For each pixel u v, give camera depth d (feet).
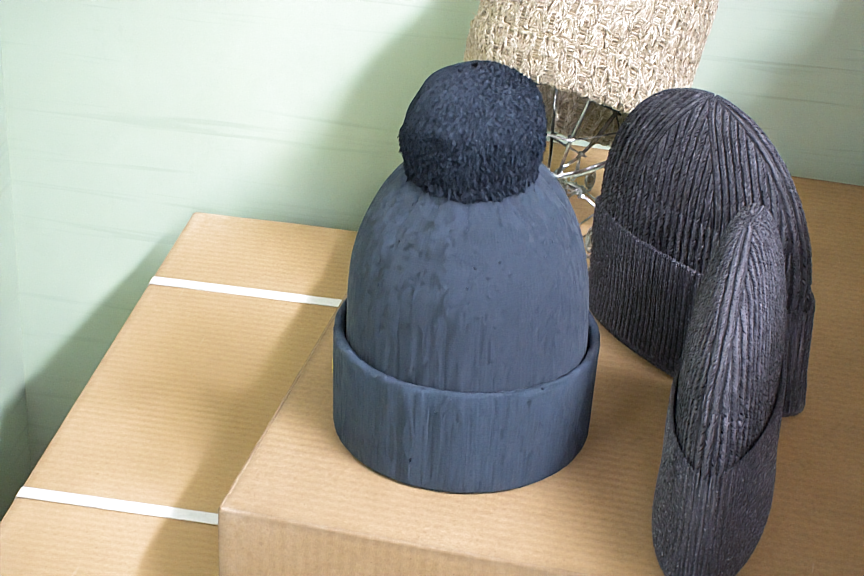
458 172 4.063
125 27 6.052
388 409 4.233
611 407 4.611
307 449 4.415
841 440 4.531
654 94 4.669
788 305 4.473
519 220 4.112
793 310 4.460
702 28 5.007
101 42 6.092
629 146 4.718
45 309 6.607
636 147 4.681
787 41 5.665
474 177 4.068
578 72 4.845
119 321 6.573
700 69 5.757
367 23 5.890
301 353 5.393
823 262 5.268
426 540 4.143
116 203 6.357
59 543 4.619
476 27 5.052
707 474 3.897
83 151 6.289
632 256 4.749
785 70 5.708
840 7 5.588
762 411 3.977
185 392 5.199
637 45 4.872
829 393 4.705
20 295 6.600
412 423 4.217
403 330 4.162
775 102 5.760
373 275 4.187
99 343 6.631
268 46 5.989
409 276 4.121
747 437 3.924
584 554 4.122
